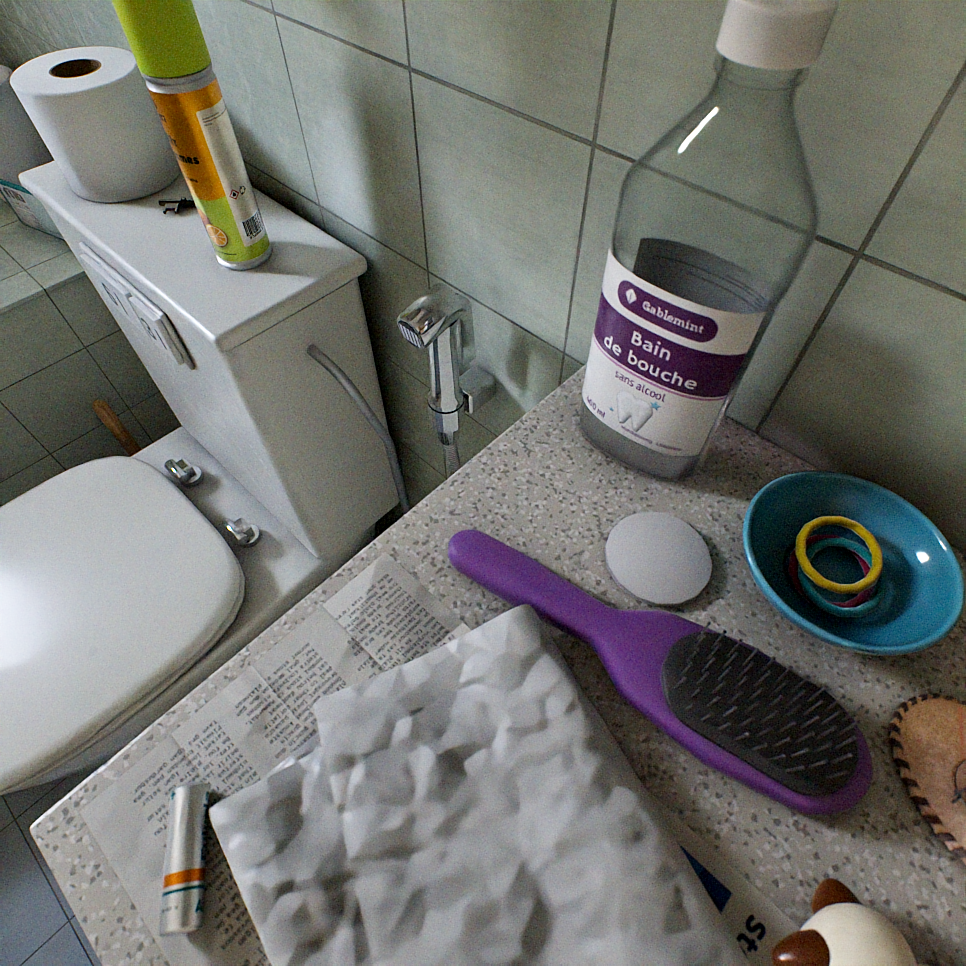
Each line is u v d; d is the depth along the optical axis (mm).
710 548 318
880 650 254
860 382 302
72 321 958
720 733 245
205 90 422
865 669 280
